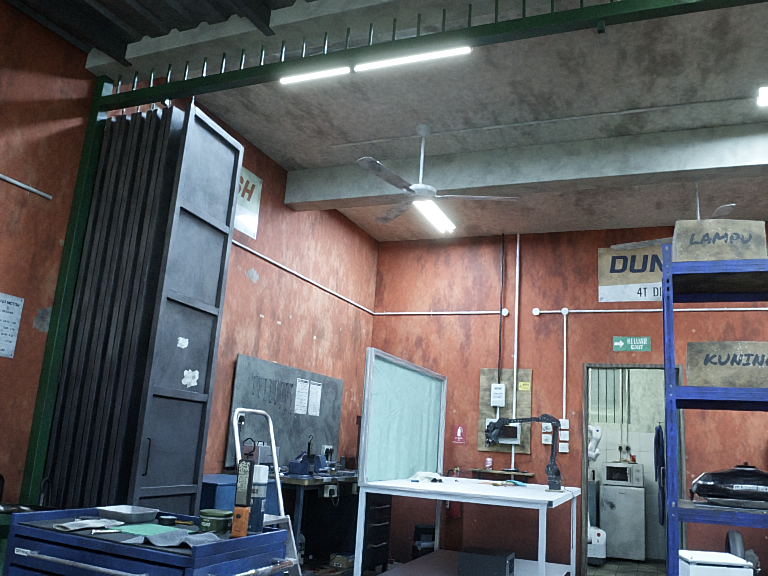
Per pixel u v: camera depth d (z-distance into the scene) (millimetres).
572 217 6262
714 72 3743
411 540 6517
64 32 3454
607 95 4086
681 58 3639
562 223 6446
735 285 3159
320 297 6139
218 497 3701
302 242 5851
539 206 6043
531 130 4616
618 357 6183
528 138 4738
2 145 3131
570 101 4192
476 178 4938
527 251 6774
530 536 6100
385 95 4288
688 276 3064
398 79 4086
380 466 4979
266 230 5311
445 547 6374
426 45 2874
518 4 2854
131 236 3371
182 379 3383
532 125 4543
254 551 1844
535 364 6467
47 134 3376
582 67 3807
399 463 5352
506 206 6104
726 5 2455
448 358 6825
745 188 5298
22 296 3220
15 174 3196
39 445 3206
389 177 4286
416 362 6950
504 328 6674
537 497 4244
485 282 6869
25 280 3238
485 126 4608
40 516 1950
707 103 4047
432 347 6922
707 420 5762
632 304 6248
